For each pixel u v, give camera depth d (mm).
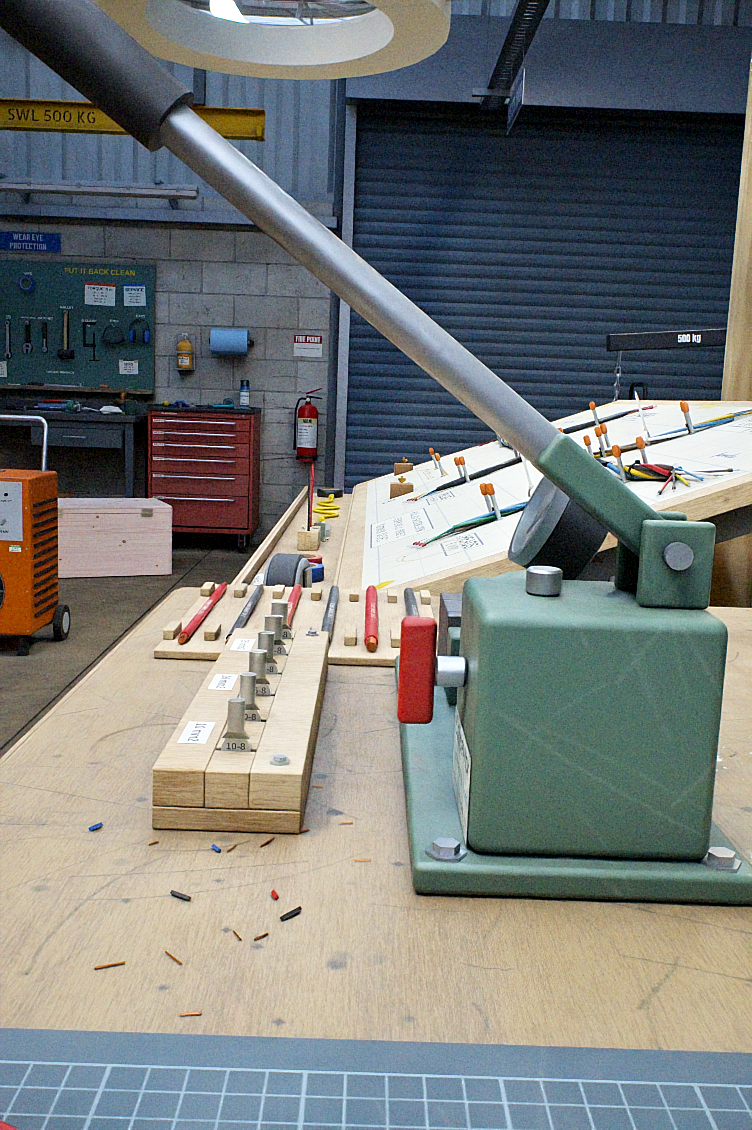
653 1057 284
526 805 380
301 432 7388
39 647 4408
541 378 7418
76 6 367
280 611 648
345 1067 275
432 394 7435
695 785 379
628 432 1825
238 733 444
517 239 7311
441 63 6881
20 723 3410
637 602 394
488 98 6632
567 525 459
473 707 386
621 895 377
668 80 6902
